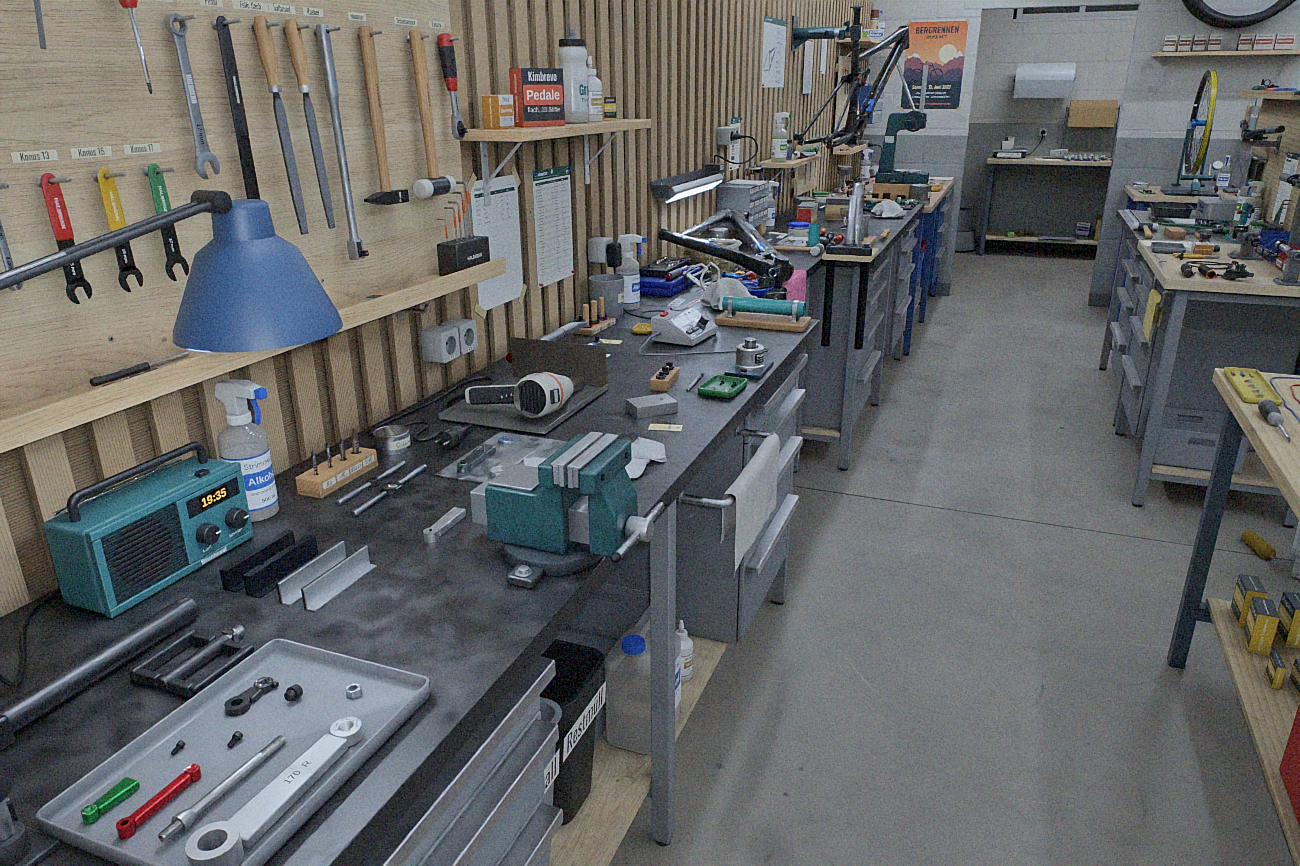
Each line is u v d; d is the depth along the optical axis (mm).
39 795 852
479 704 985
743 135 3573
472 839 1036
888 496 3626
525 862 1186
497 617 1134
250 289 891
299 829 811
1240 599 2355
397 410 1887
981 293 7164
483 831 1056
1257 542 3153
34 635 1103
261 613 1146
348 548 1307
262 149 1398
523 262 2305
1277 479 1719
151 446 1345
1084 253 8840
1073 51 8428
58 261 738
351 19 1542
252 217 903
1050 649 2636
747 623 2403
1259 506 3520
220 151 1325
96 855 780
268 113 1400
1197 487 3690
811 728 2317
